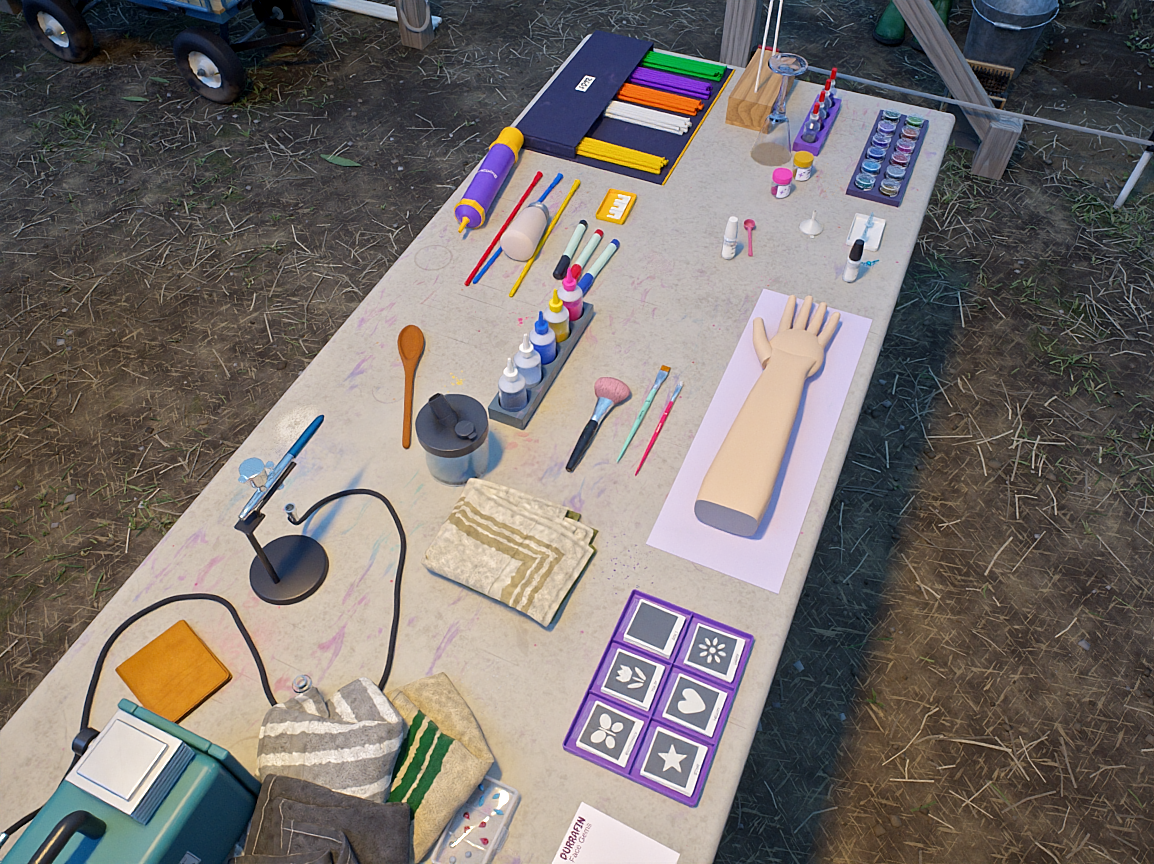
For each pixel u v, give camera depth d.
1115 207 2.631
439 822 0.873
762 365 1.259
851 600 1.865
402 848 0.845
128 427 2.171
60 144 2.894
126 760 0.764
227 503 1.146
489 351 1.304
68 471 2.092
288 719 0.916
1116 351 2.285
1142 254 2.505
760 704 0.979
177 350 2.326
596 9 3.389
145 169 2.807
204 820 0.806
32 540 1.978
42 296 2.457
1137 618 1.832
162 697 0.980
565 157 1.585
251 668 1.009
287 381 2.256
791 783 1.640
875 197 1.497
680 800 0.907
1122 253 2.513
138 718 0.792
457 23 3.337
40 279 2.500
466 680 0.997
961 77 2.565
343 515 1.133
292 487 1.160
